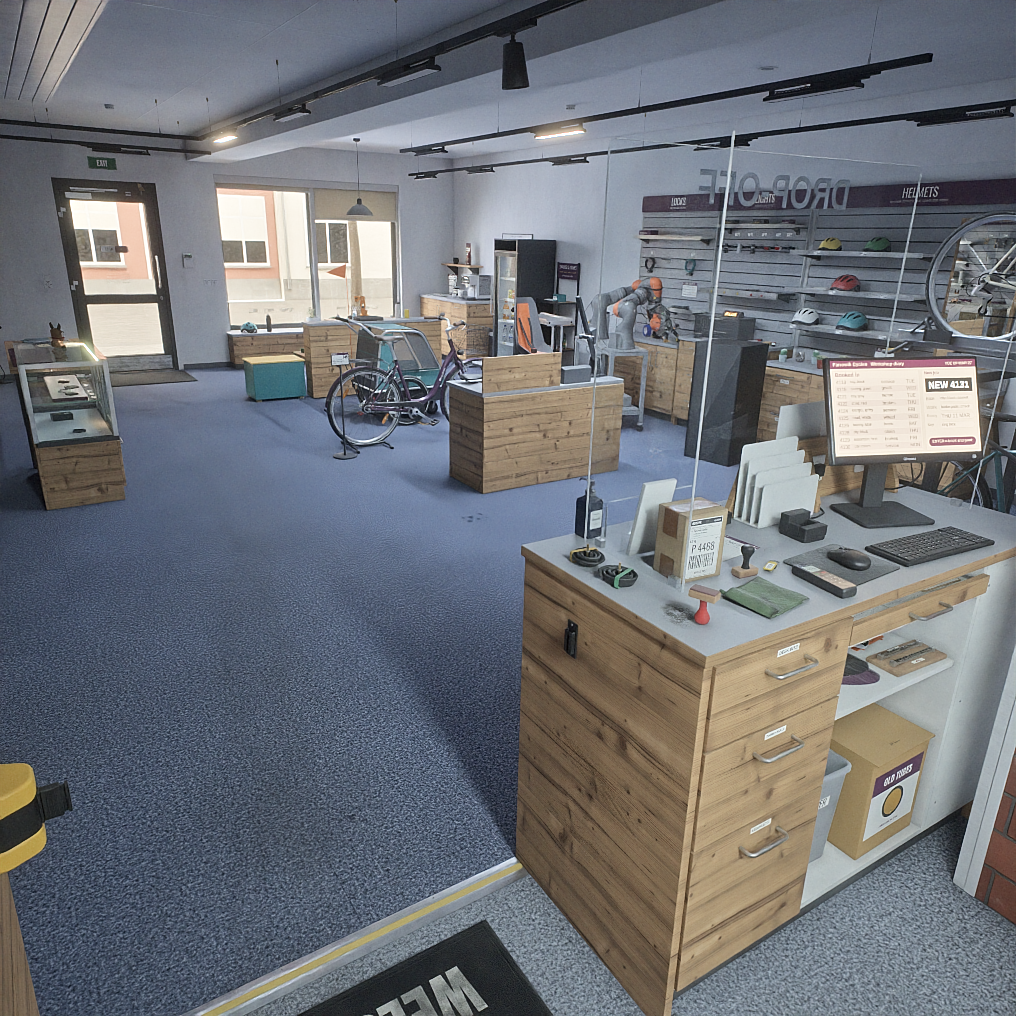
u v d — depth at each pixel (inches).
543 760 85.10
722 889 72.02
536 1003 76.79
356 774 108.49
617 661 70.62
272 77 225.45
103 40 187.18
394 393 273.27
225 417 310.72
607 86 226.97
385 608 156.20
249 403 336.48
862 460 85.84
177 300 401.44
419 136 354.69
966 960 83.08
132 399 338.78
